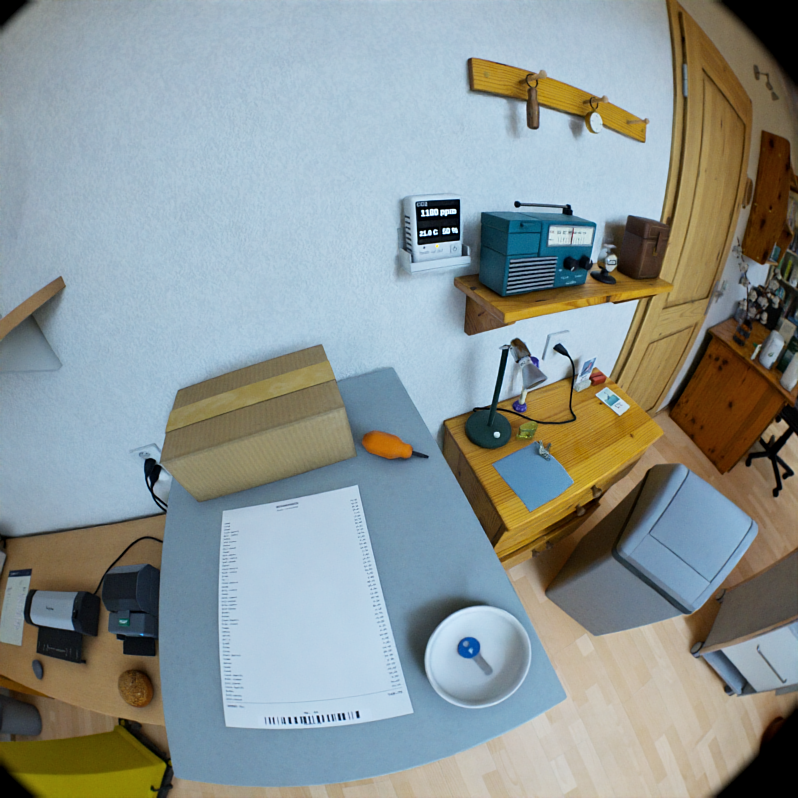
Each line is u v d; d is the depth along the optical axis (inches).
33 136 5.50
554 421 28.87
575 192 18.14
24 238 8.88
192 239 14.23
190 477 14.45
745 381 35.28
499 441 27.11
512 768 18.84
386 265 19.11
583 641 31.71
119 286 14.01
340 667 9.32
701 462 48.40
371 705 7.99
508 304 16.98
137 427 20.77
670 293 28.83
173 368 18.91
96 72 5.28
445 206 15.73
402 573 12.39
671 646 24.22
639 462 53.95
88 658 13.85
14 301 10.58
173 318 16.76
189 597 11.61
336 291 19.34
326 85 10.74
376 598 11.57
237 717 7.31
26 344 11.29
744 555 27.80
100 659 14.22
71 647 13.40
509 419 29.96
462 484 30.82
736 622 15.74
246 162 12.52
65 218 9.84
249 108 10.53
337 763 6.04
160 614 10.71
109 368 16.90
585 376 31.26
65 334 13.94
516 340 20.49
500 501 23.43
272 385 16.58
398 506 15.04
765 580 14.92
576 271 17.52
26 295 10.93
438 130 13.78
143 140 9.45
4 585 16.17
